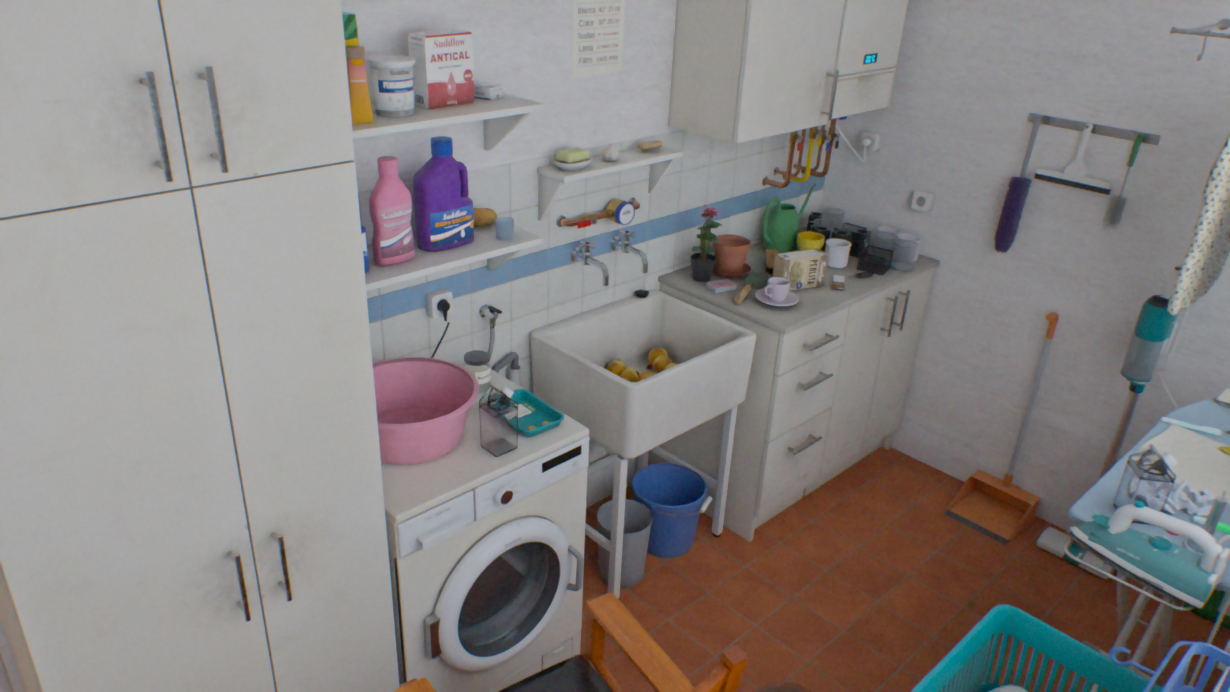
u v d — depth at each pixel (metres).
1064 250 3.153
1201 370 2.938
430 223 2.302
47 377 1.407
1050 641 1.910
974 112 3.255
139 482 1.572
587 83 2.707
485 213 2.502
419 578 2.139
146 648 1.698
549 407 2.431
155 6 1.330
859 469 3.760
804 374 3.097
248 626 1.844
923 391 3.730
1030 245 3.236
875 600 3.046
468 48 2.224
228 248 1.535
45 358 1.396
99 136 1.339
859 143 3.634
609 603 2.115
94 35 1.290
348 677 2.095
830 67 3.028
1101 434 3.235
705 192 3.276
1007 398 3.463
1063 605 3.057
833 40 2.985
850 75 3.135
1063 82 3.007
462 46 2.208
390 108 2.095
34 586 1.510
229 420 1.651
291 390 1.718
